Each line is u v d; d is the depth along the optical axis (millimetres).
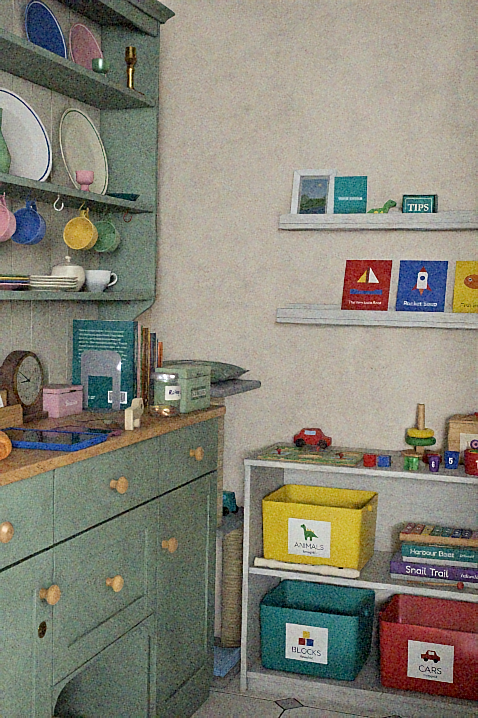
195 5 3240
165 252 3326
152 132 2854
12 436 2103
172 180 3303
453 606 3011
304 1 3115
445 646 2750
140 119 2865
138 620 2375
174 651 2624
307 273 3161
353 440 3140
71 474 2026
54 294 2345
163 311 3341
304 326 3175
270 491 3082
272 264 3200
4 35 2100
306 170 3095
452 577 2756
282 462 2839
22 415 2313
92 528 2131
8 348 2488
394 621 3046
